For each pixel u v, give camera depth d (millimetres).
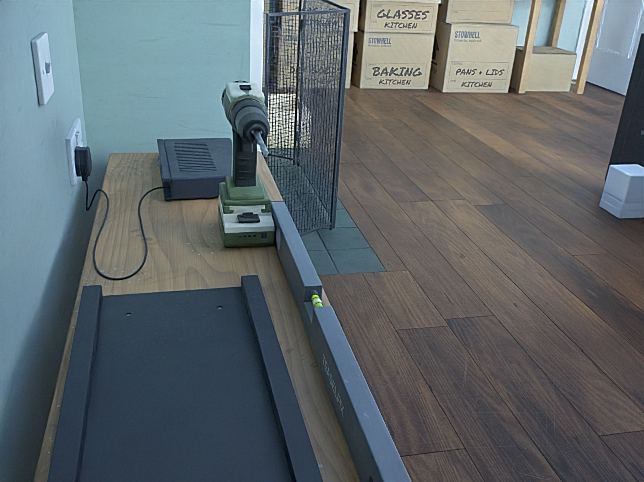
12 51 751
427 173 2585
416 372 1372
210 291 838
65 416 586
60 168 1040
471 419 1245
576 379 1381
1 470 630
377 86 4038
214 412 626
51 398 887
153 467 558
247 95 899
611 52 4393
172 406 631
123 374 672
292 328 773
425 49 4004
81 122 1311
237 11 1329
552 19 4531
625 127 2403
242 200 964
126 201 1104
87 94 1334
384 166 2636
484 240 2018
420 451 1158
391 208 2219
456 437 1196
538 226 2146
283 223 927
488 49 4001
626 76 4241
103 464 558
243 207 968
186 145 1270
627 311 1661
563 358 1451
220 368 690
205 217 1061
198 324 766
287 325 778
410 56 4003
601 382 1377
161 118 1388
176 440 589
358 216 2138
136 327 752
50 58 994
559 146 3061
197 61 1354
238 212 969
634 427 1250
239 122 844
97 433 591
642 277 1844
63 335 1000
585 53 4155
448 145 2970
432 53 4181
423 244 1965
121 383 658
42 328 848
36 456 782
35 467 774
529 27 4005
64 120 1100
